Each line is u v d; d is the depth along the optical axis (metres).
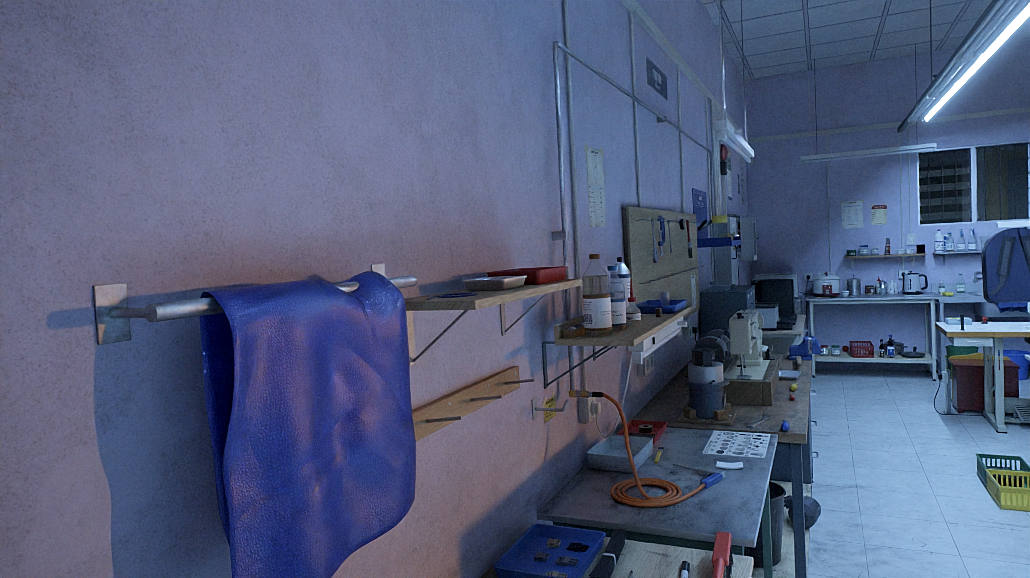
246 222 1.000
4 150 0.710
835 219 7.492
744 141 3.464
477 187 1.676
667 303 2.628
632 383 2.964
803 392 3.235
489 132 1.746
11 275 0.712
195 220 0.920
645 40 3.373
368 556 1.241
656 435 2.554
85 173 0.785
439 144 1.514
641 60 3.285
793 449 2.617
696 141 4.412
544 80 2.109
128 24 0.840
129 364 0.827
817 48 6.632
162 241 0.873
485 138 1.724
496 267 1.761
